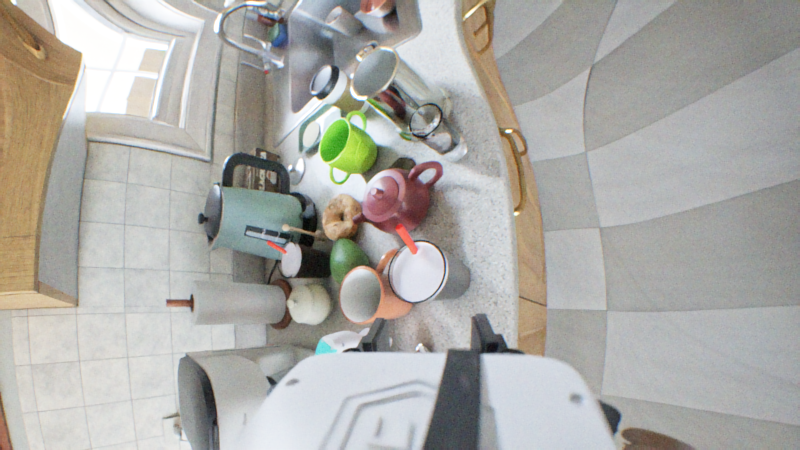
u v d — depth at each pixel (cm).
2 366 42.1
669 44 48.2
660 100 47.8
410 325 38.5
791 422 41.6
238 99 66.8
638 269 50.7
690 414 46.1
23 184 22.1
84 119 35.8
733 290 42.8
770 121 42.4
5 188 20.5
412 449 5.1
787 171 41.4
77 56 21.8
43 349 47.1
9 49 18.9
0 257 21.9
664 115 47.4
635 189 49.6
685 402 46.3
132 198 55.5
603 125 52.7
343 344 32.9
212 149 66.3
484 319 12.0
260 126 71.9
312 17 57.7
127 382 57.9
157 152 57.4
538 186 76.4
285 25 58.6
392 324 41.3
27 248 23.9
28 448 45.3
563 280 74.7
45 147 22.8
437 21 24.9
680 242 45.7
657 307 48.3
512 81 69.1
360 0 49.2
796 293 40.7
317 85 36.5
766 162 42.1
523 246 46.0
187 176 62.5
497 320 28.3
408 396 6.7
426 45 27.8
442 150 27.7
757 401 42.5
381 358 8.7
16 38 19.1
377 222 35.3
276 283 68.6
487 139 25.9
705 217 44.2
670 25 48.5
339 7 48.8
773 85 42.8
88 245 51.2
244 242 52.2
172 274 62.6
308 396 7.8
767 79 43.1
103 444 54.9
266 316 63.1
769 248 41.5
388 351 15.9
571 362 74.0
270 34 60.7
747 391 42.8
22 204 22.6
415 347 38.0
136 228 56.8
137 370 59.1
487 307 29.2
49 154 23.4
